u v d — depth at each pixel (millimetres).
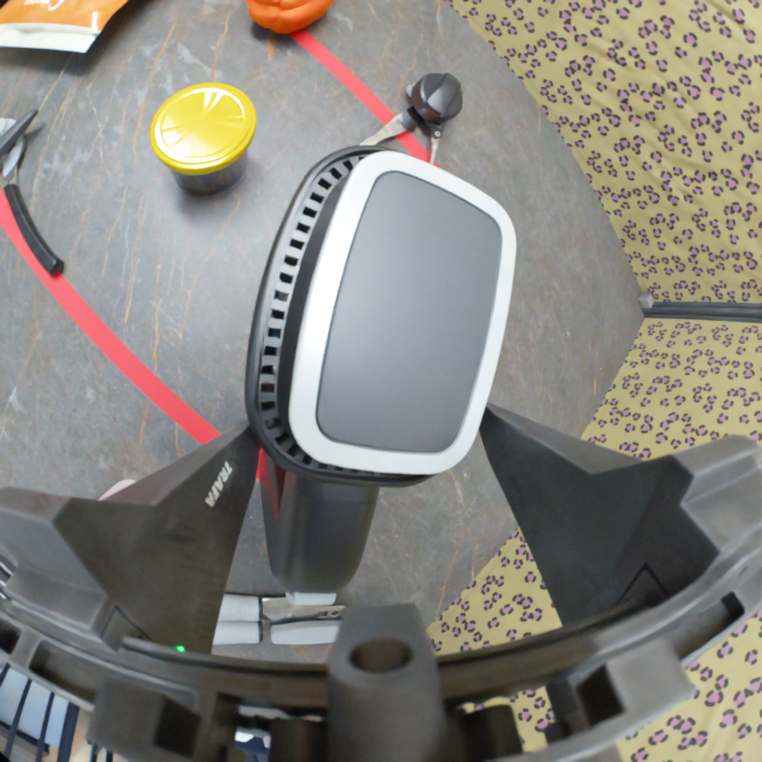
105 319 194
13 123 112
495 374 331
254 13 161
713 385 290
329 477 97
